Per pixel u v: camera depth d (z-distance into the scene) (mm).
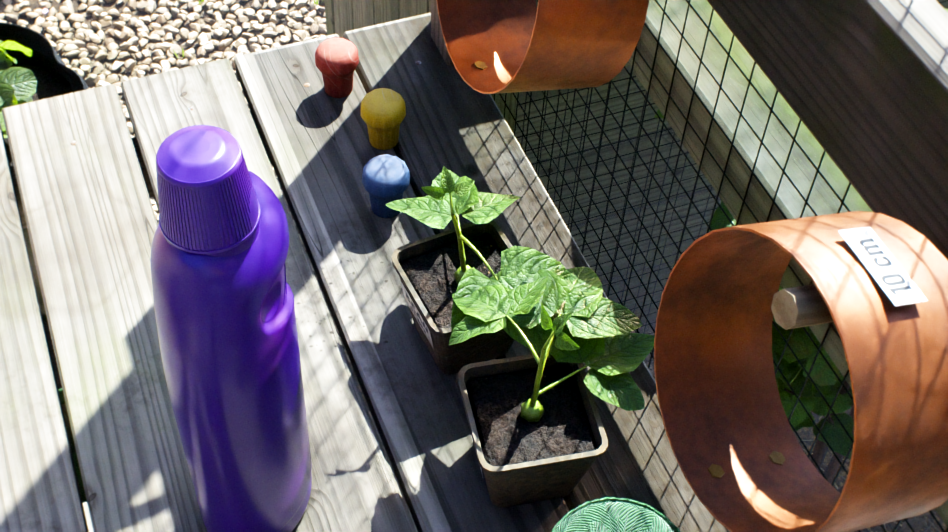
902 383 350
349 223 884
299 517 727
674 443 431
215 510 669
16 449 764
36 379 796
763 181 649
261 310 583
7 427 773
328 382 799
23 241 871
